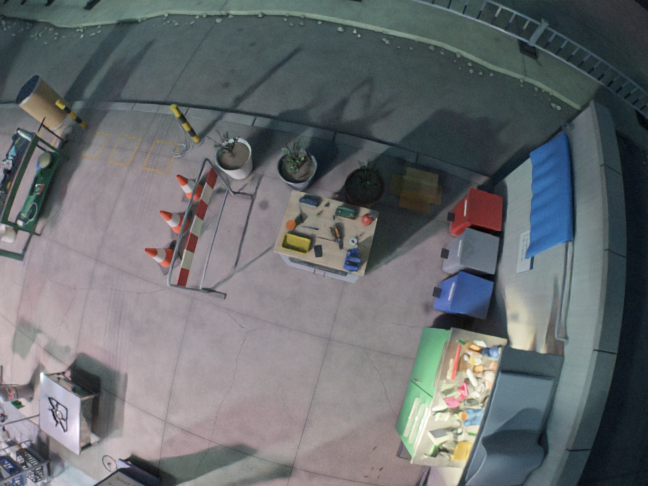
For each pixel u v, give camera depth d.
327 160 3.479
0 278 3.201
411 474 2.825
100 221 3.358
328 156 3.488
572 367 1.393
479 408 2.131
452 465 2.044
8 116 3.824
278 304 3.185
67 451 2.754
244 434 2.921
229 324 3.144
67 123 3.681
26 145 2.673
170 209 3.378
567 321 1.576
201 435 2.906
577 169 1.736
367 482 2.814
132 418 2.913
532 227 2.100
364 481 2.817
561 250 1.820
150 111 3.651
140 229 3.335
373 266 3.258
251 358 3.080
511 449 1.312
